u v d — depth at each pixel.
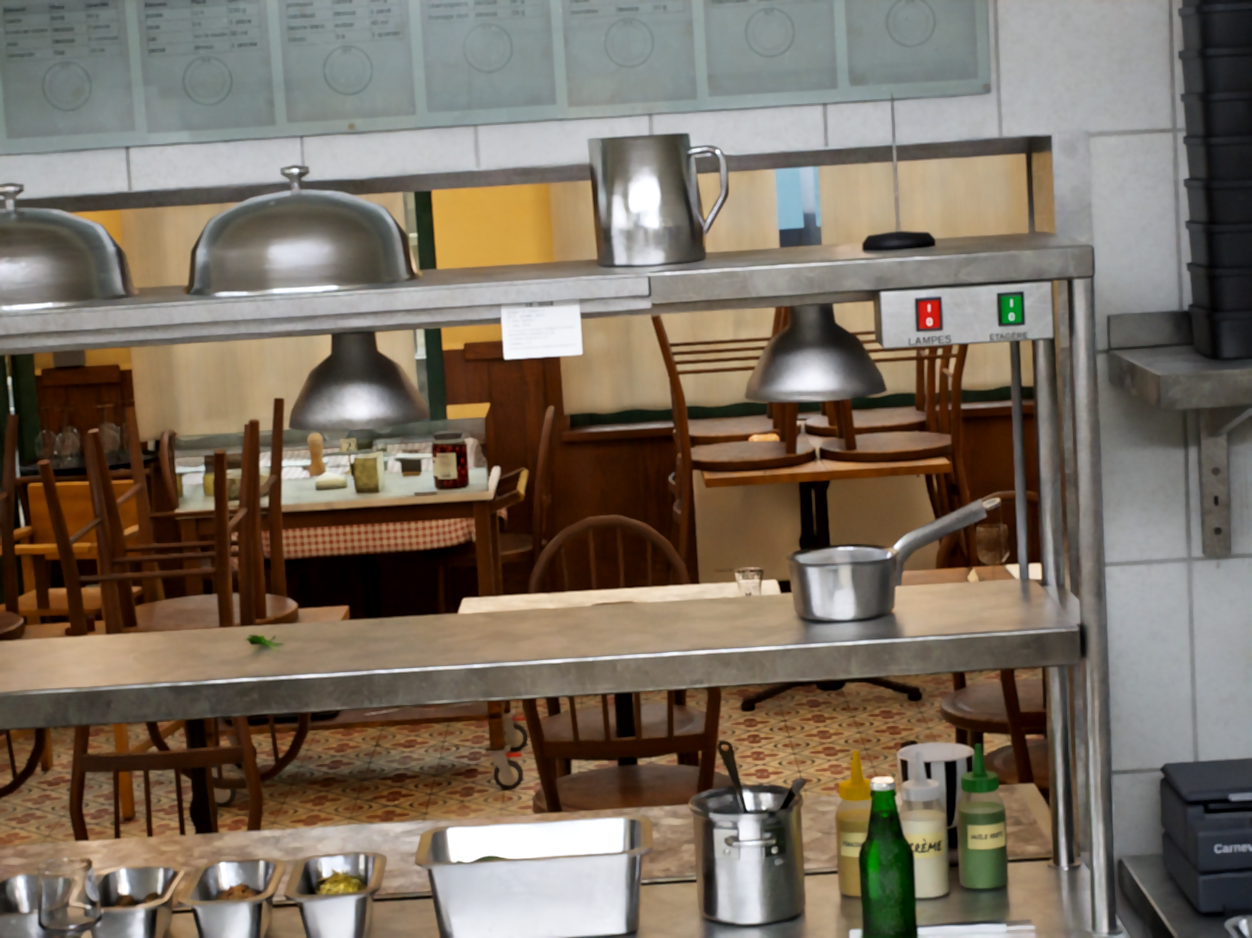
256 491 5.565
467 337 8.782
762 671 2.797
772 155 3.223
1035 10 3.023
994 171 8.679
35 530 7.503
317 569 8.883
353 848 3.355
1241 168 2.833
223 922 2.957
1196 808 2.914
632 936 2.943
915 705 7.876
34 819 7.180
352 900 2.952
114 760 5.151
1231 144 2.828
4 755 7.954
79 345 2.875
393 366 2.880
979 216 8.634
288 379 8.774
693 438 8.302
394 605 8.901
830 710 7.879
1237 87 2.821
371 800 7.164
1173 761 3.140
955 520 2.975
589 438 8.799
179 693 2.797
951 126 3.040
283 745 7.864
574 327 2.743
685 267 2.773
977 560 7.720
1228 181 2.833
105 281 2.829
